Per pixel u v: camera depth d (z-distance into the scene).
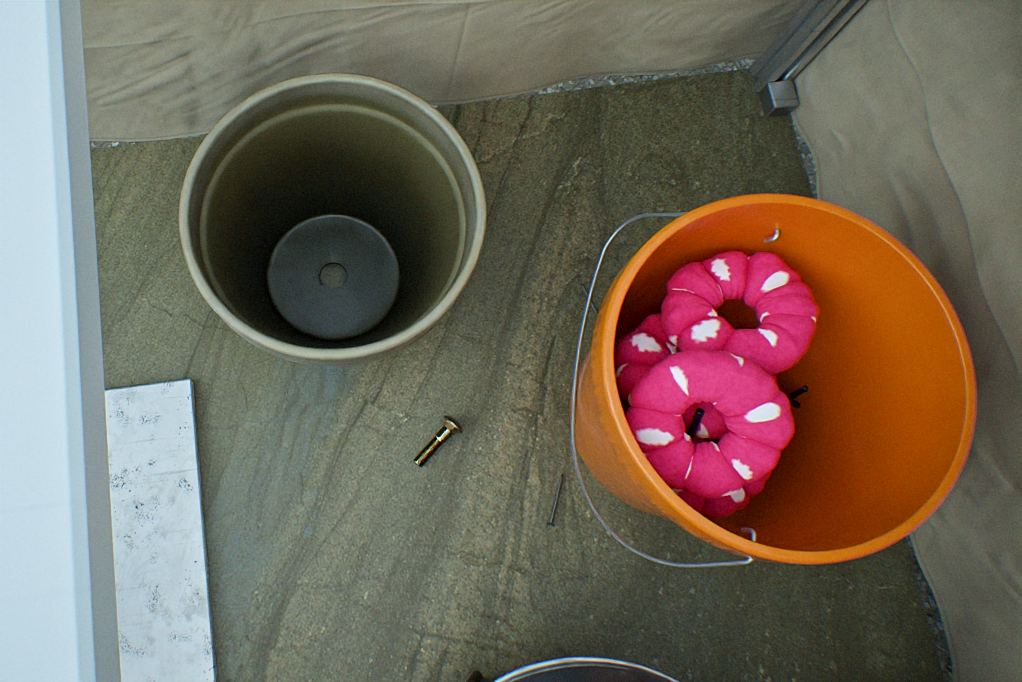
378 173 0.905
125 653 0.863
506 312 0.959
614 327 0.672
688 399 0.677
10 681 0.111
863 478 0.728
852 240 0.708
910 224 0.845
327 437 0.927
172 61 0.866
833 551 0.627
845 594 0.877
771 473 0.869
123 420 0.922
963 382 0.658
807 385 0.846
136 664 0.860
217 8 0.797
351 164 0.907
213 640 0.870
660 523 0.899
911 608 0.872
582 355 0.945
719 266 0.747
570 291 0.964
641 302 0.866
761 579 0.883
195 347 0.955
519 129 1.015
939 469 0.650
